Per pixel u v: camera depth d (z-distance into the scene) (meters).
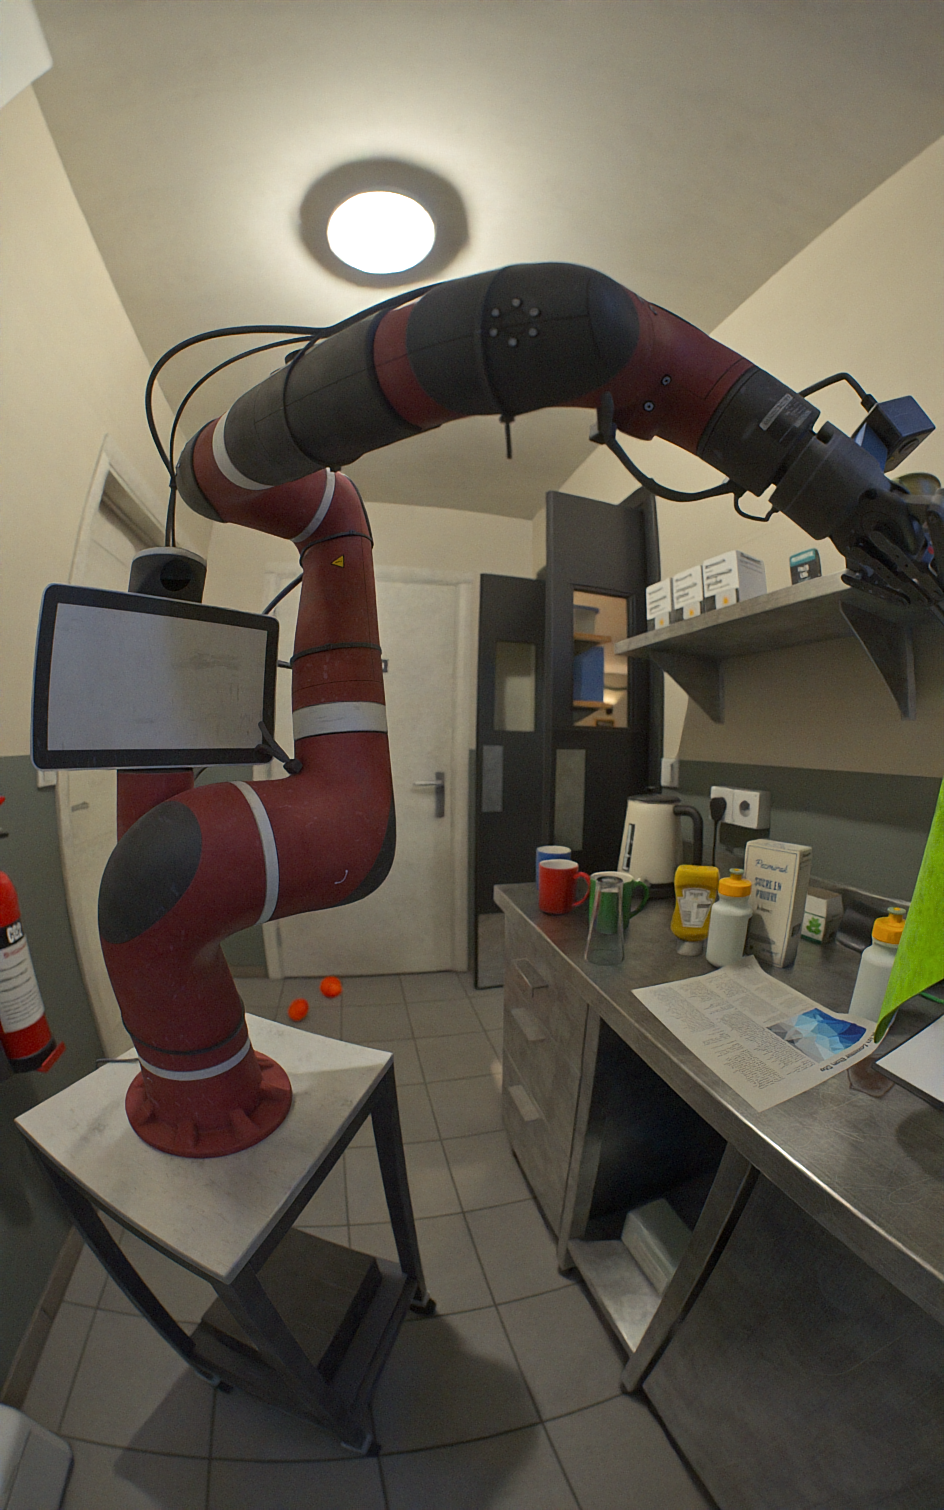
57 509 0.748
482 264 0.798
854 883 0.745
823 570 0.802
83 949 0.921
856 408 0.632
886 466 0.247
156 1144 0.303
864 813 0.735
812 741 0.863
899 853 0.655
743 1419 0.167
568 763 1.390
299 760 0.470
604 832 1.436
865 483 0.207
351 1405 0.266
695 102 0.291
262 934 2.131
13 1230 0.317
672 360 0.212
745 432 0.227
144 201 0.392
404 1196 0.552
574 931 0.827
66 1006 0.797
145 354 0.887
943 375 0.434
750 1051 0.428
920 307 0.413
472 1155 1.123
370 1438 0.242
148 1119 0.328
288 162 0.420
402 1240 0.552
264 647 0.464
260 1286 0.219
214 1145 0.328
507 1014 1.099
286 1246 0.515
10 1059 0.457
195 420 1.299
